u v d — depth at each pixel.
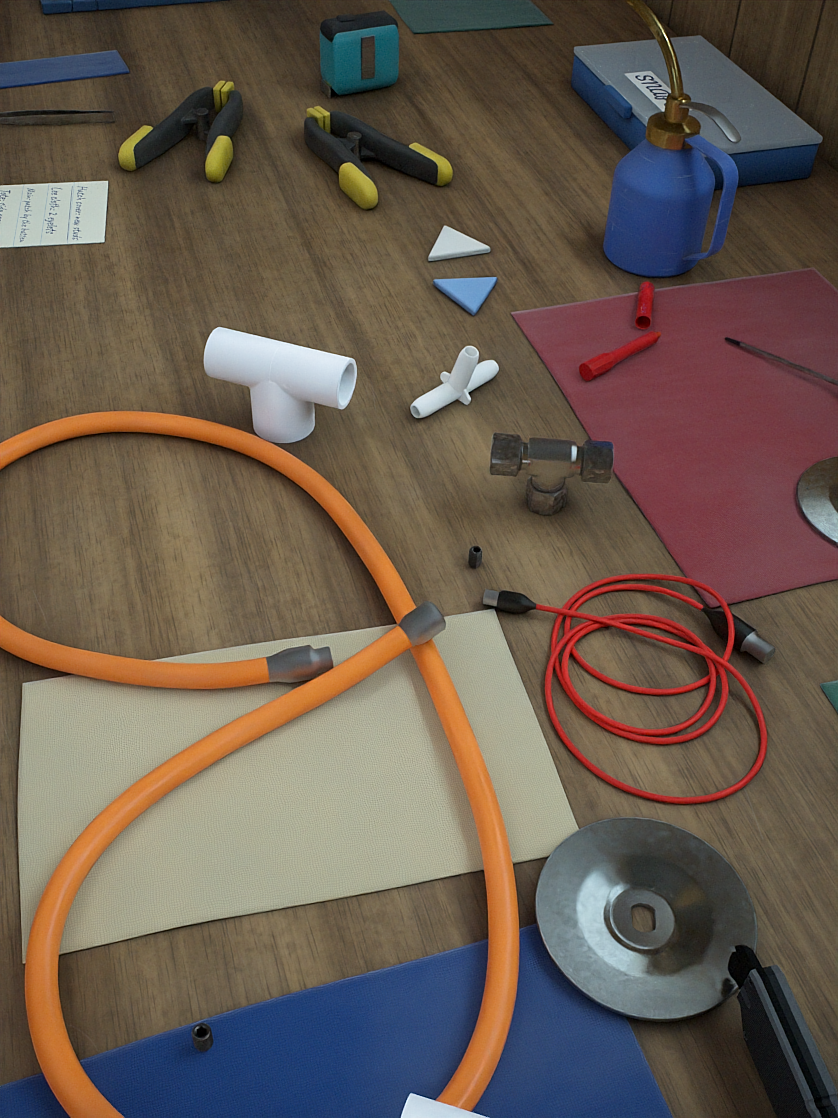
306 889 0.541
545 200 1.021
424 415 0.790
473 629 0.659
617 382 0.831
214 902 0.534
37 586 0.674
